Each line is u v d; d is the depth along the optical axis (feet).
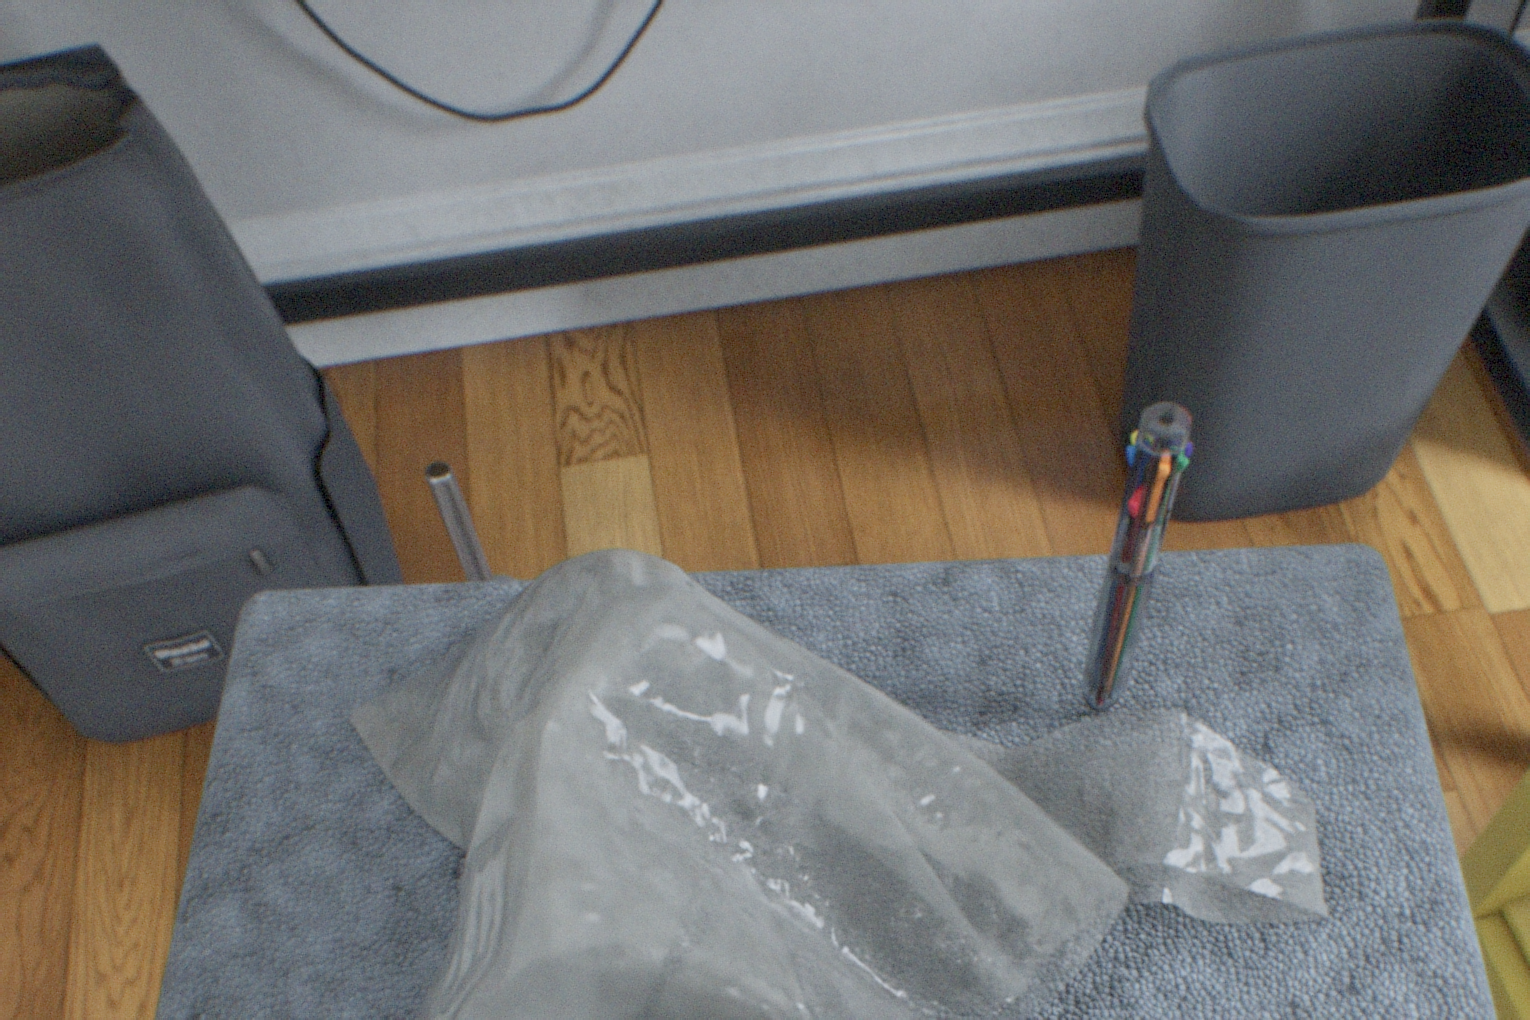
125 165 2.558
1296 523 3.744
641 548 3.833
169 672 3.278
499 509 3.924
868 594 1.734
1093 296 4.159
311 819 1.636
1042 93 3.818
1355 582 1.700
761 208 3.950
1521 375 3.355
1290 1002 1.468
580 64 3.568
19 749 3.655
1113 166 3.761
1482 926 2.713
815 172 3.891
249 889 1.599
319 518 3.242
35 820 3.555
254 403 2.929
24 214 2.523
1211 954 1.497
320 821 1.634
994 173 3.958
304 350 4.147
